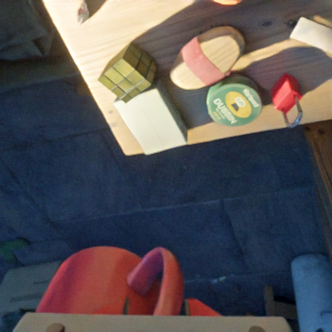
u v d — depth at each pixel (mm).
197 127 560
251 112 496
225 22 460
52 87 1337
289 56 479
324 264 1709
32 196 1699
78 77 1301
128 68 443
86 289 187
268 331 117
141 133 530
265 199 1578
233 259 1847
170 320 120
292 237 1707
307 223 1642
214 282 1983
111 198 1659
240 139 1399
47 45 1133
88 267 204
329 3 436
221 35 429
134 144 591
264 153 1428
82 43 495
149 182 1579
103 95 541
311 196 1546
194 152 1456
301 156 1420
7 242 1922
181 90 524
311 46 469
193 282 1999
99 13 468
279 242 1736
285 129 1353
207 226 1714
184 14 459
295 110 527
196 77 464
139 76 448
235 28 439
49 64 1222
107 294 186
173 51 490
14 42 1082
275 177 1501
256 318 124
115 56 485
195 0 448
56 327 110
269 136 1378
